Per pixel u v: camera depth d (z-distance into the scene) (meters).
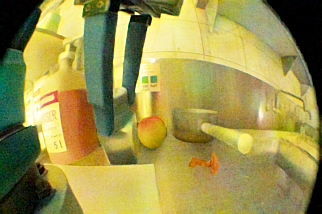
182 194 0.130
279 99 0.325
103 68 0.051
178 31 0.347
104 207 0.099
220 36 0.321
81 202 0.099
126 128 0.113
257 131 0.393
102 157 0.236
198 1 0.213
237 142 0.127
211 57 0.373
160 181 0.159
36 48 0.136
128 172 0.167
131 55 0.090
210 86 0.398
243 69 0.358
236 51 0.332
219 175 0.154
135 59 0.092
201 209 0.102
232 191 0.114
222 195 0.114
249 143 0.111
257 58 0.305
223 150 0.239
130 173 0.164
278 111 0.308
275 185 0.081
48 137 0.161
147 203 0.109
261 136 0.315
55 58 0.330
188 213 0.100
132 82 0.111
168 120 0.461
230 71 0.360
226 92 0.396
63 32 0.321
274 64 0.263
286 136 0.277
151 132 0.242
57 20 0.146
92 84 0.058
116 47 0.391
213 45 0.348
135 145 0.139
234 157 0.199
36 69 0.283
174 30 0.347
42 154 0.212
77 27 0.326
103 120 0.084
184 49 0.377
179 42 0.368
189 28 0.334
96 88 0.060
